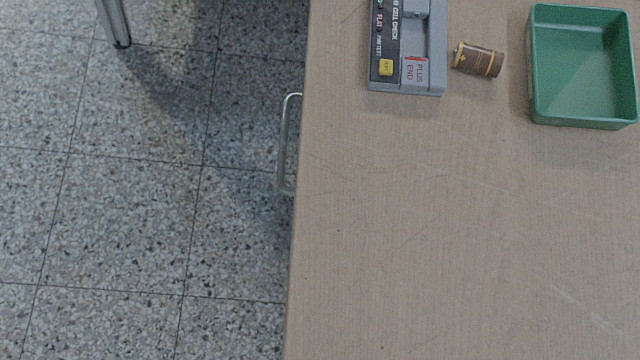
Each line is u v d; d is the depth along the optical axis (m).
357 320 0.637
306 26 1.803
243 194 1.616
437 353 0.631
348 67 0.737
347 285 0.648
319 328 0.631
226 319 1.505
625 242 0.686
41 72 1.694
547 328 0.648
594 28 0.773
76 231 1.554
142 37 1.752
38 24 1.742
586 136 0.727
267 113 1.700
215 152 1.650
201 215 1.589
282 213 1.605
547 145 0.720
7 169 1.596
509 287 0.660
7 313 1.478
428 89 0.719
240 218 1.593
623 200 0.702
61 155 1.618
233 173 1.633
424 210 0.682
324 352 0.624
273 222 1.595
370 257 0.660
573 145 0.722
